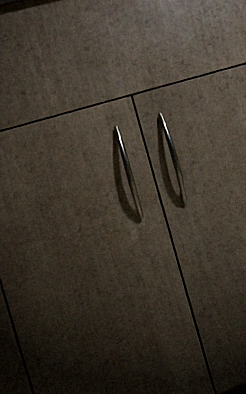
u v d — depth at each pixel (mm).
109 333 498
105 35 526
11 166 494
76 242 500
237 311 527
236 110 548
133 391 497
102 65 523
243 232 536
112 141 517
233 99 548
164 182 524
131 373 498
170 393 504
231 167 540
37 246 492
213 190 534
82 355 490
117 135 502
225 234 532
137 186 518
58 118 508
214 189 534
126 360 498
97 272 501
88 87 517
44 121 505
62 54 515
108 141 516
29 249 490
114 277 504
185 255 521
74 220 502
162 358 506
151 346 505
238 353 522
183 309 515
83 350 491
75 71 516
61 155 505
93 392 489
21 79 504
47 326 486
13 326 486
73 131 510
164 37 539
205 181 533
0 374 473
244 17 560
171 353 508
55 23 517
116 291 503
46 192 499
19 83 504
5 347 476
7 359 475
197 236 526
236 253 533
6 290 482
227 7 557
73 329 491
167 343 508
